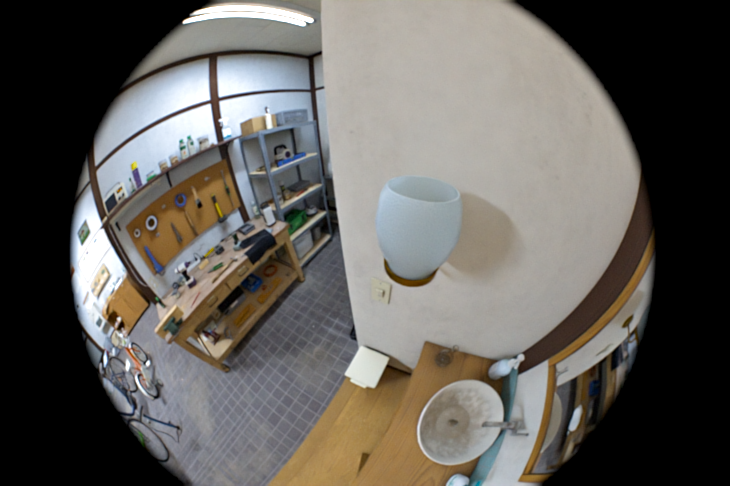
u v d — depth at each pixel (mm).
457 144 255
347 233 527
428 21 105
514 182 237
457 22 83
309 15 457
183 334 837
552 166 171
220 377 1196
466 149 253
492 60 115
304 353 1539
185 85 491
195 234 1232
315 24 651
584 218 163
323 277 2297
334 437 782
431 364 619
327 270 2390
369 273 595
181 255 1146
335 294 2089
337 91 277
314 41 1018
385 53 188
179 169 901
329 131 349
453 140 255
